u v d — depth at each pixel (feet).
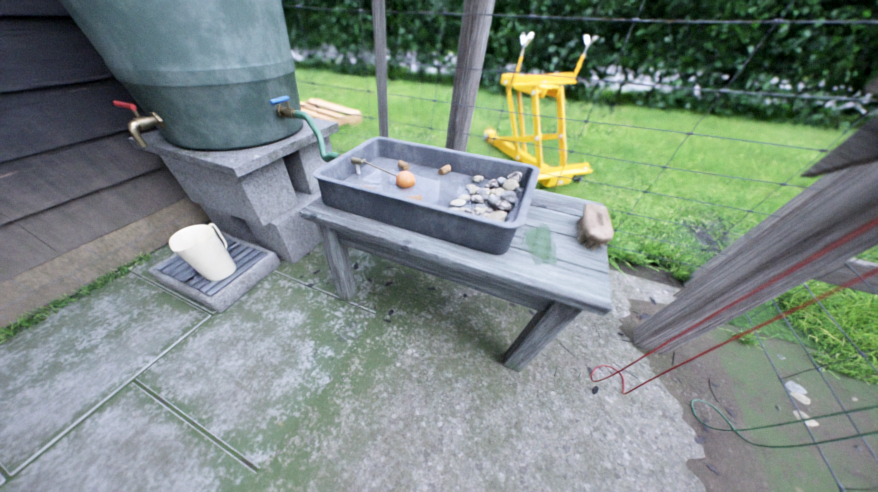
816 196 2.252
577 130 7.878
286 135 2.867
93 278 3.391
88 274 3.334
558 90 4.965
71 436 2.215
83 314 3.071
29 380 2.528
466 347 2.855
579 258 1.885
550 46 9.720
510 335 2.970
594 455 2.177
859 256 4.013
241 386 2.524
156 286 3.404
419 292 3.398
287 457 2.128
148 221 3.698
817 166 1.414
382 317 3.107
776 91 8.323
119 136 3.165
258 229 3.453
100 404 2.399
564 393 2.527
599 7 8.774
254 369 2.644
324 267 3.695
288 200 3.333
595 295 1.640
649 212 4.734
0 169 2.527
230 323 3.021
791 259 1.772
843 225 1.554
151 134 2.949
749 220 4.625
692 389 2.570
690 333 2.489
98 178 3.113
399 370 2.661
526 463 2.131
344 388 2.526
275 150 2.712
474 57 2.794
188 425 2.287
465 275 2.071
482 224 1.744
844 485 2.064
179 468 2.074
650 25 8.991
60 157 2.822
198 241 3.076
